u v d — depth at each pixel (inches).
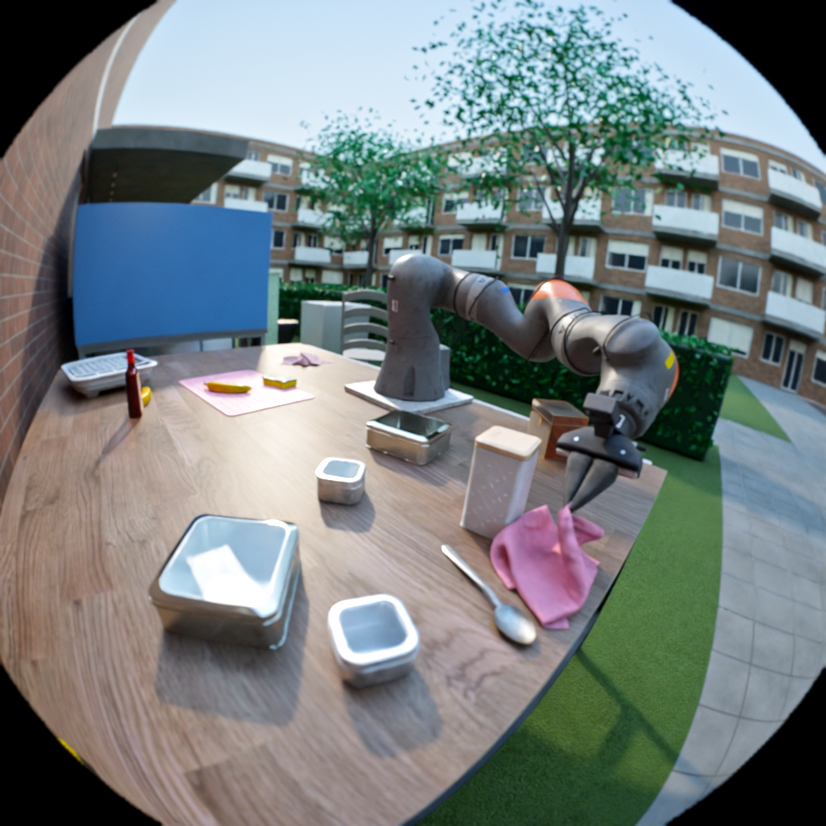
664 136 196.74
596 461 18.43
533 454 19.61
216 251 79.39
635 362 19.71
